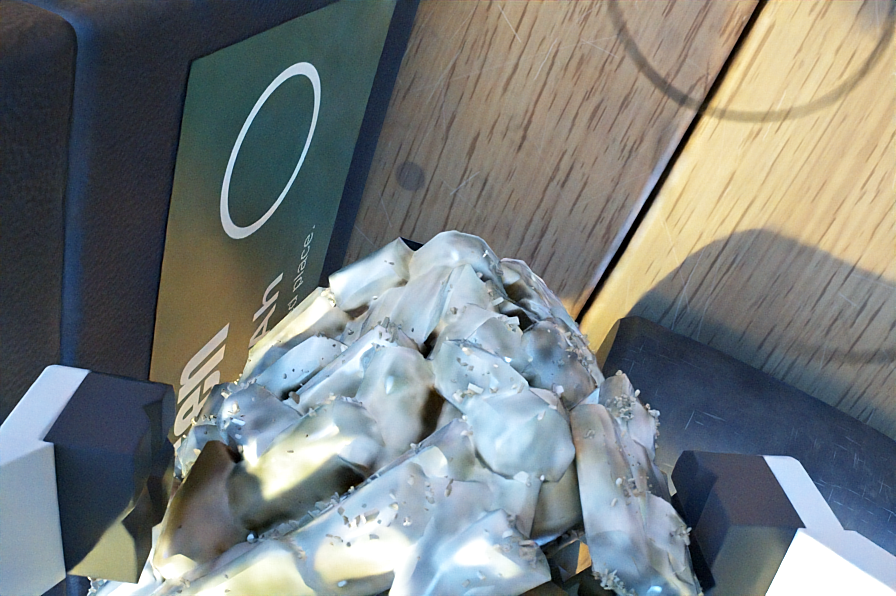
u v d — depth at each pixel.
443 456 0.080
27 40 0.083
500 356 0.099
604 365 0.202
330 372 0.102
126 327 0.136
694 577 0.086
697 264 0.224
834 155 0.198
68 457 0.078
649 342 0.206
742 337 0.230
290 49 0.148
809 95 0.193
